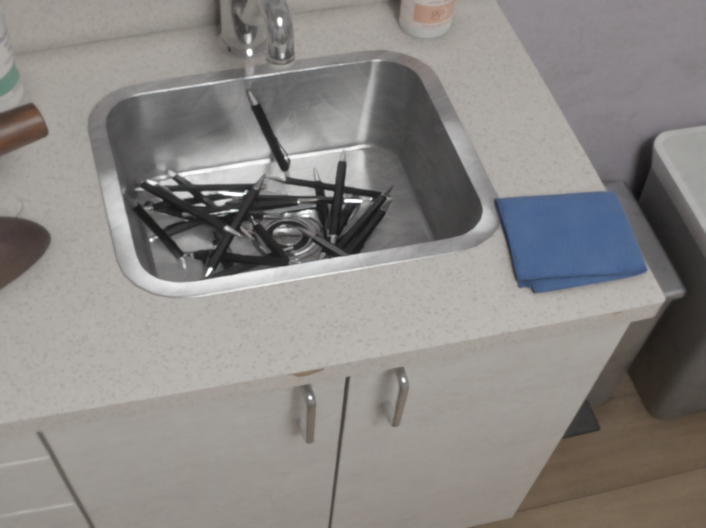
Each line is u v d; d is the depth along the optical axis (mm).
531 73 1216
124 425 1063
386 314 1026
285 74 1201
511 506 1654
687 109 1650
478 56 1227
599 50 1472
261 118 1229
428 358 1029
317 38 1232
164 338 1001
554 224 1084
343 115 1279
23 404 955
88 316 1011
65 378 972
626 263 1059
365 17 1256
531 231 1078
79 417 967
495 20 1263
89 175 1106
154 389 970
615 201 1103
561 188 1122
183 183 1248
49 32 1184
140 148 1237
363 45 1229
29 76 1183
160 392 969
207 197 1238
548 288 1043
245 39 1189
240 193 1267
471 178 1122
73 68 1192
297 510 1421
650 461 1888
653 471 1877
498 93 1195
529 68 1220
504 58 1227
